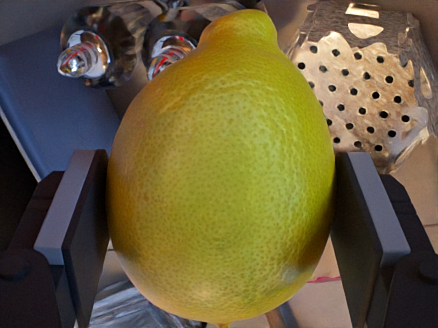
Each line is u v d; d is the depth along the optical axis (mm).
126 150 109
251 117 101
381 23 339
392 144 387
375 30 351
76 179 110
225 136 100
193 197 101
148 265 107
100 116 455
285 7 383
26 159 350
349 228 111
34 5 458
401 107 371
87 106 442
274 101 104
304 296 511
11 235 463
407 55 319
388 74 363
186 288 106
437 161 398
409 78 358
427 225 429
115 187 111
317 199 108
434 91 348
